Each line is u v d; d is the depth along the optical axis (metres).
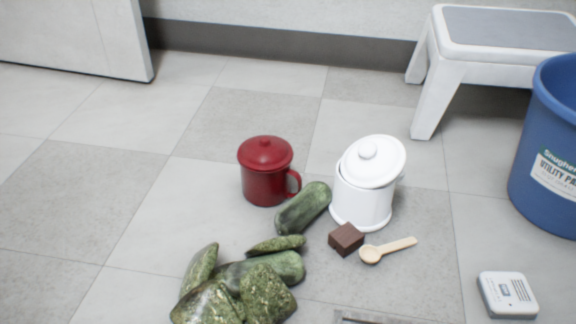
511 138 1.068
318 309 0.716
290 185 0.903
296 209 0.812
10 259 0.783
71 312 0.707
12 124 1.087
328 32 1.269
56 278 0.755
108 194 0.908
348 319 0.701
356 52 1.289
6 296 0.728
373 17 1.219
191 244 0.813
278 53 1.336
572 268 0.783
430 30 1.079
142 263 0.780
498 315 0.698
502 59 0.926
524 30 0.991
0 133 1.061
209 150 1.020
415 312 0.714
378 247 0.793
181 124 1.096
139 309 0.713
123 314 0.706
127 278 0.756
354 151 0.813
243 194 0.898
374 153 0.770
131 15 1.101
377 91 1.225
